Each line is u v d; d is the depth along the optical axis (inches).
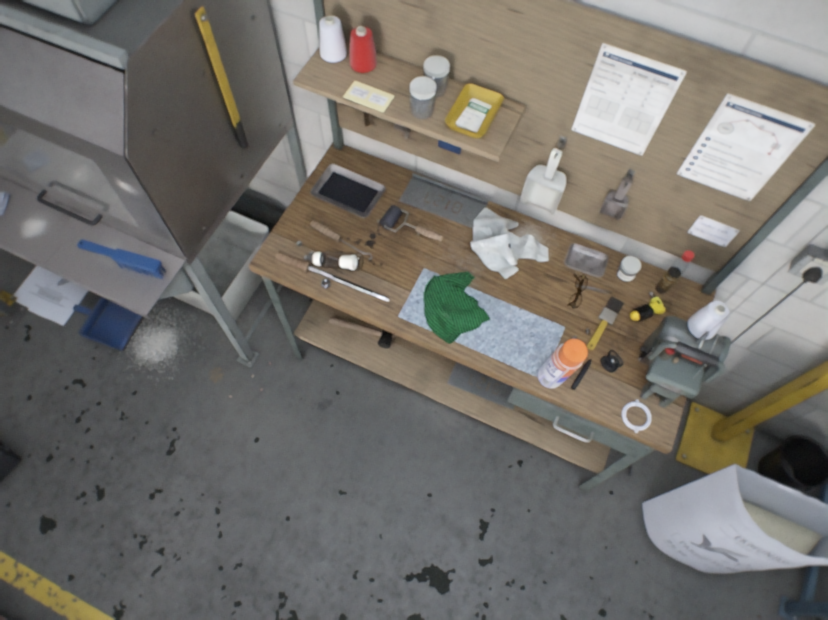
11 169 80.24
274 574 97.44
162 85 61.78
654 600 96.72
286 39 77.77
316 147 95.43
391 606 95.75
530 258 83.36
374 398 110.42
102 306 116.28
